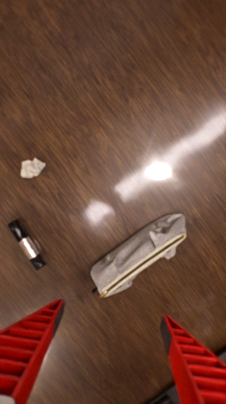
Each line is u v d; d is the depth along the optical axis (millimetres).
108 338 710
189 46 657
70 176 683
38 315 160
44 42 661
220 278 695
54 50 662
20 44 662
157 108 668
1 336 132
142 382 717
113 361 714
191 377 122
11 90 670
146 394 719
